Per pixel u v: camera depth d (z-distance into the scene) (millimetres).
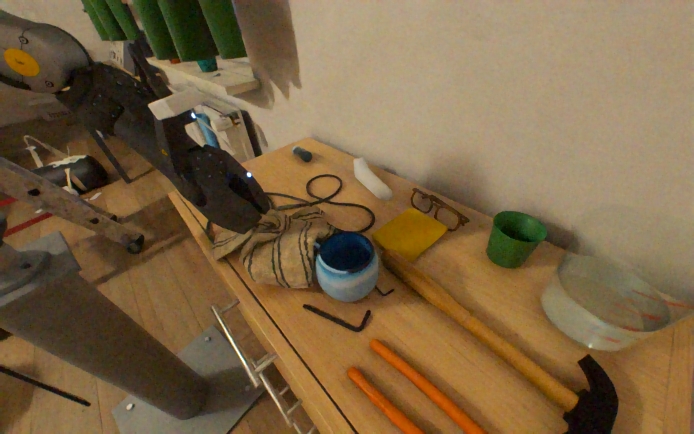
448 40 434
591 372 287
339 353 327
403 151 620
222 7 622
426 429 265
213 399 918
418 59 487
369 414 277
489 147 468
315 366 317
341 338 342
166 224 1720
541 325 340
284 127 1003
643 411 267
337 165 706
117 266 1453
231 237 462
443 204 508
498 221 422
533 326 340
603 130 347
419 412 276
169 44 740
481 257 433
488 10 376
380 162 698
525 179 448
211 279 1346
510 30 369
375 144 679
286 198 598
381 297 385
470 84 441
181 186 357
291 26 702
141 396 711
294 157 758
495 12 372
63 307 489
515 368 291
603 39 310
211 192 340
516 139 429
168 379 746
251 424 867
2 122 3586
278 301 390
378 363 316
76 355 541
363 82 610
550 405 275
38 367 1049
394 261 402
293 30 704
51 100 3774
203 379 940
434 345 328
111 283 1362
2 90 3472
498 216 415
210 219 396
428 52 467
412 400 285
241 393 927
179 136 298
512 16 360
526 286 386
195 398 863
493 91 421
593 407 252
